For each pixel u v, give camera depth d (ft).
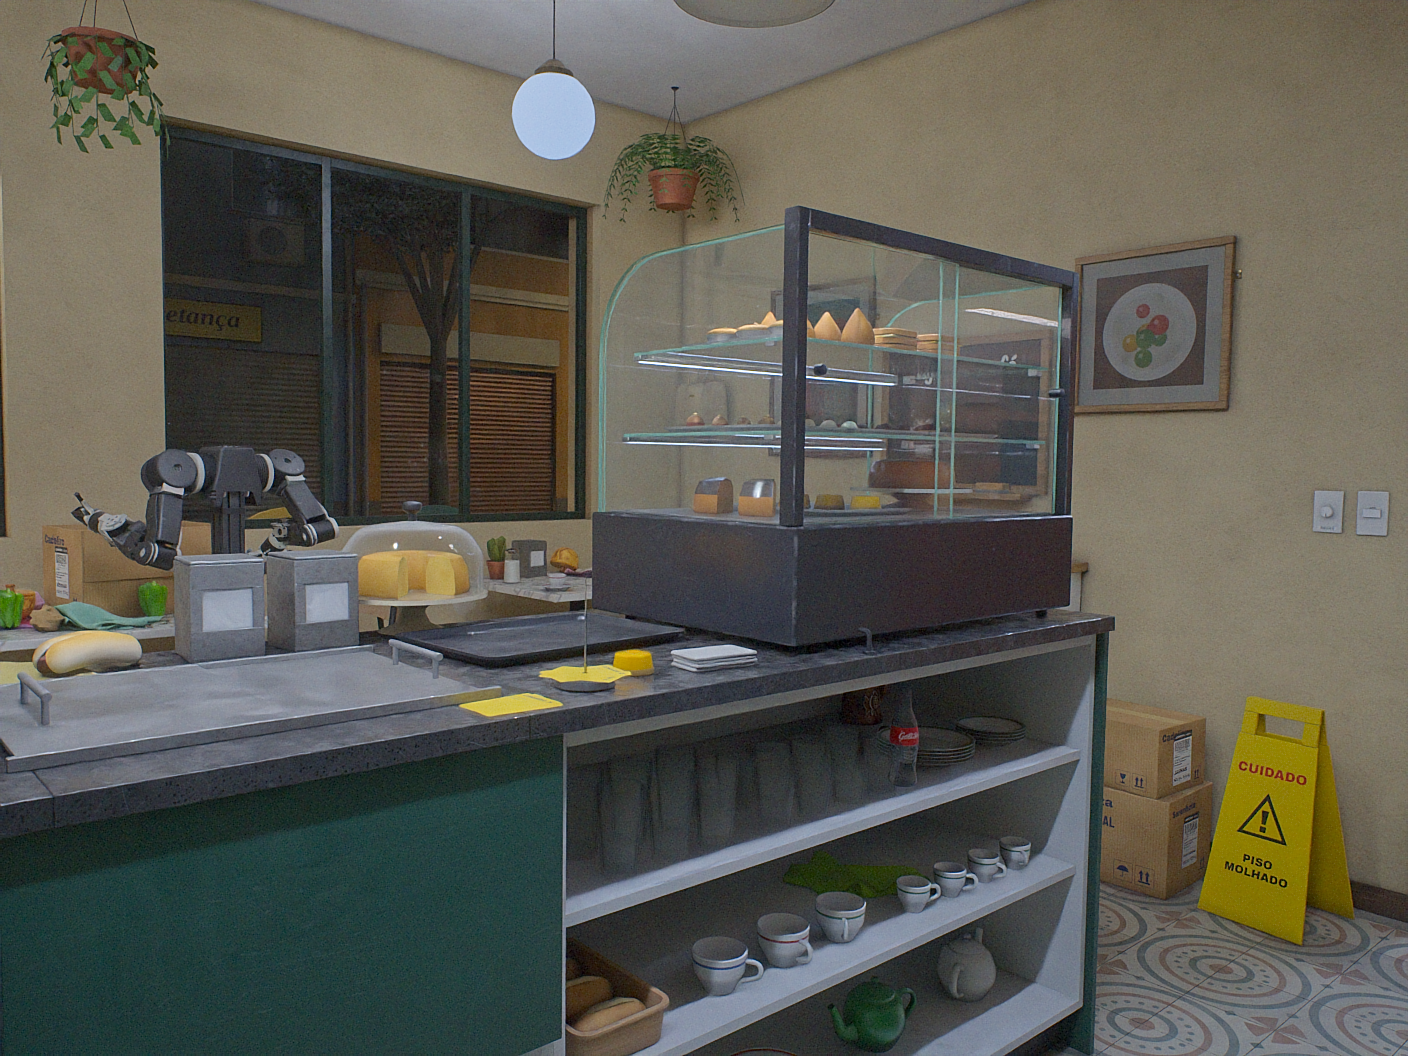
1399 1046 7.433
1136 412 11.214
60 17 11.025
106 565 10.077
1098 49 11.405
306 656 5.068
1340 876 9.504
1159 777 9.926
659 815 5.720
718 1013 5.204
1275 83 10.091
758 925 5.722
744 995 5.384
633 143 14.669
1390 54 9.376
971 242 12.674
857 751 7.047
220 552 9.152
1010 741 7.124
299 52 12.627
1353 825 9.788
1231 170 10.416
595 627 6.174
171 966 3.337
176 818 3.322
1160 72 10.911
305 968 3.620
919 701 8.164
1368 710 9.666
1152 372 11.030
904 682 8.266
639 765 6.657
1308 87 9.878
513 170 14.588
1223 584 10.597
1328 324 9.814
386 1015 3.825
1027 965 7.525
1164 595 11.050
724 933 6.090
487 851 4.062
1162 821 9.879
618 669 4.677
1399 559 9.445
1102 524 11.540
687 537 5.937
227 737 3.657
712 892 6.668
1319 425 9.897
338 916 3.686
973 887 6.619
